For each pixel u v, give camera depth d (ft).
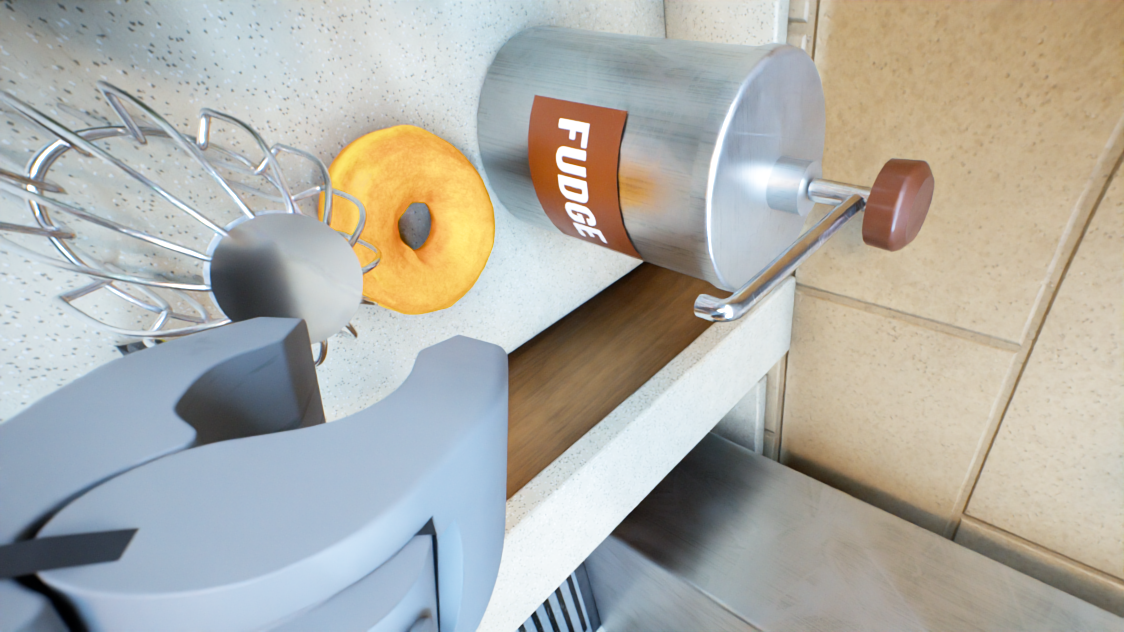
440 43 1.166
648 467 1.556
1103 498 1.695
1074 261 1.402
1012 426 1.727
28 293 0.905
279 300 0.736
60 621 0.338
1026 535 1.919
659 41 1.123
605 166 1.104
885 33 1.370
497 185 1.326
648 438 1.500
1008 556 2.011
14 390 0.932
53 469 0.395
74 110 0.853
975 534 2.040
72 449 0.409
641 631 2.244
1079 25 1.203
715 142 0.968
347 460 0.434
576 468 1.328
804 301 1.905
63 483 0.387
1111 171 1.281
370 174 1.039
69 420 0.429
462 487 0.497
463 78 1.222
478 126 1.267
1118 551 1.767
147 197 0.937
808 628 1.643
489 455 0.543
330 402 1.247
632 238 1.180
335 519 0.389
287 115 1.019
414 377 0.540
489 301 1.470
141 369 0.485
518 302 1.543
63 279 0.916
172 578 0.342
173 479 0.397
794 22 1.468
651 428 1.493
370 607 0.390
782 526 1.892
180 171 0.951
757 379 1.912
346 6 1.038
